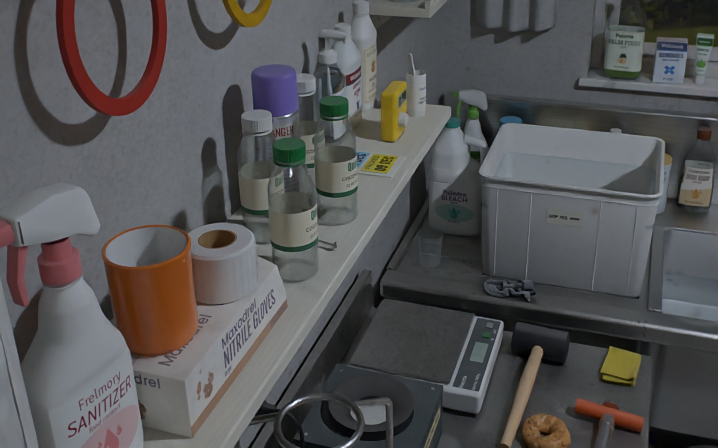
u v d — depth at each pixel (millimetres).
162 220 1050
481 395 1540
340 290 1767
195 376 802
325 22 1504
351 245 1141
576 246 1886
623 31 2219
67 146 857
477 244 2135
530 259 1939
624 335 1815
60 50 765
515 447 1486
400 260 2063
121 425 741
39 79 805
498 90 2396
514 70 2358
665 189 2207
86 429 703
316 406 1419
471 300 1905
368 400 1141
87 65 872
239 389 876
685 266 2198
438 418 1453
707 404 1878
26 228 631
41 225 643
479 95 2282
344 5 1588
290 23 1357
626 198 1797
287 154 995
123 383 735
